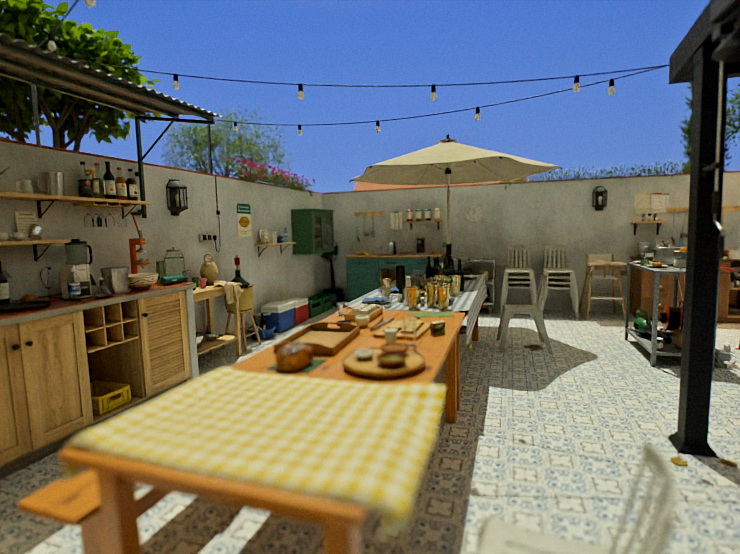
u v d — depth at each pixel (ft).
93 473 5.260
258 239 18.977
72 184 10.822
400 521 3.071
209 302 15.449
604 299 21.203
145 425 4.322
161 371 11.221
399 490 3.191
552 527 6.193
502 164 17.984
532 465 7.829
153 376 10.980
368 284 23.525
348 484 3.186
